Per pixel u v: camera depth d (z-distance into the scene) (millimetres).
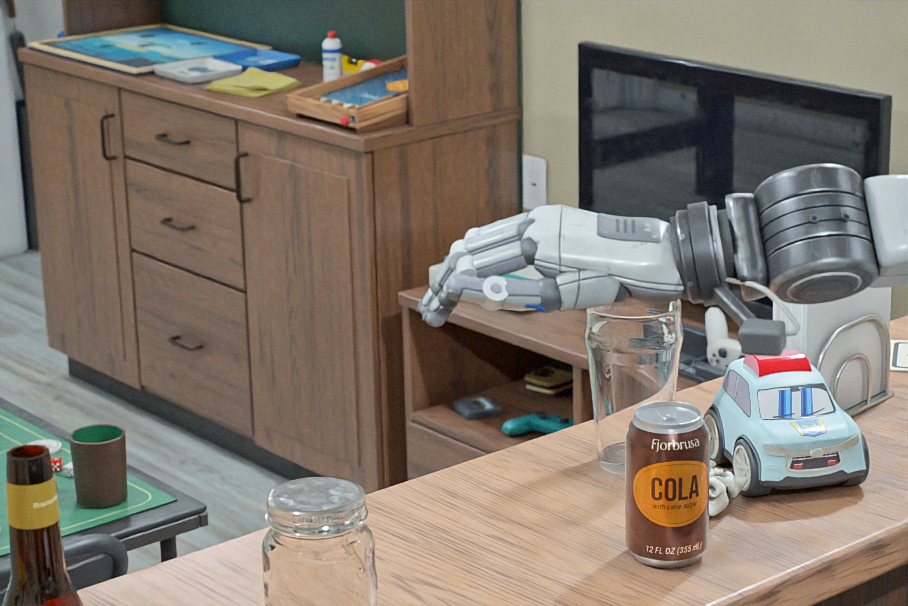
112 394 5228
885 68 3569
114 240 4940
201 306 4698
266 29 4970
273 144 4334
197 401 4802
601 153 3948
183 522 2698
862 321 1933
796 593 1634
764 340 1244
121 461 2697
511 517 1742
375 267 4173
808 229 1279
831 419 1766
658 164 3834
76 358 5225
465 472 1840
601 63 3896
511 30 4258
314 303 4335
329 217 4226
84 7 5176
